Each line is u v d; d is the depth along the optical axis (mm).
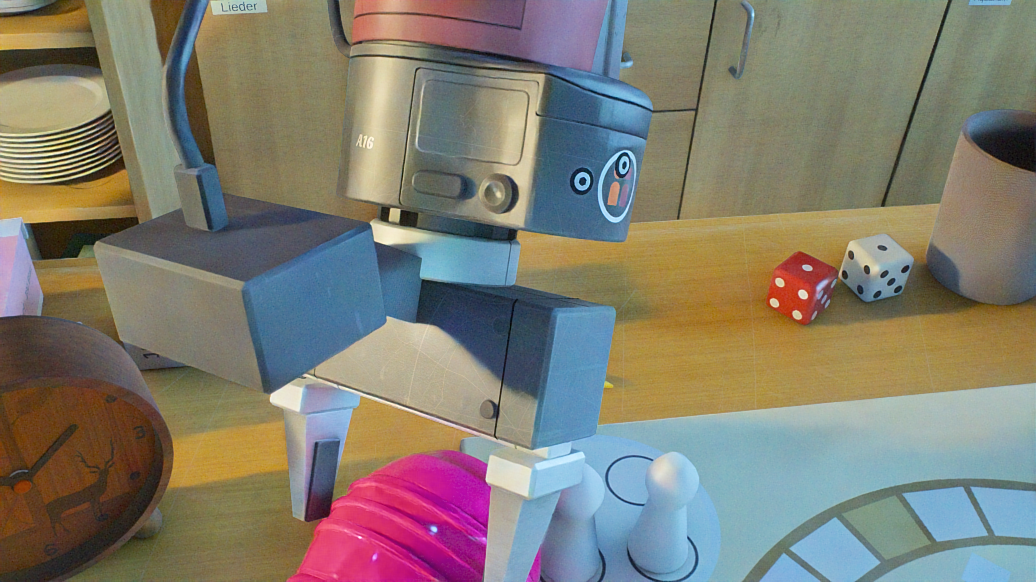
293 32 1404
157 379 517
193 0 264
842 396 530
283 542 440
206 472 470
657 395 524
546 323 298
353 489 367
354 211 1611
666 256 624
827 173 1727
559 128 287
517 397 304
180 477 466
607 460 471
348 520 349
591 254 622
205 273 243
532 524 323
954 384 541
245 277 238
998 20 1604
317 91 1467
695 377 536
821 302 571
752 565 427
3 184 1297
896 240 649
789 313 575
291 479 377
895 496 461
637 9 1471
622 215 311
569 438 317
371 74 311
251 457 478
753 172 1699
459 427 333
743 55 1507
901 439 490
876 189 1769
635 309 580
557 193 291
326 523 354
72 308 559
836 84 1614
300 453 372
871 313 587
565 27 309
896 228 660
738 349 556
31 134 1229
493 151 296
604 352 326
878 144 1706
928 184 1798
